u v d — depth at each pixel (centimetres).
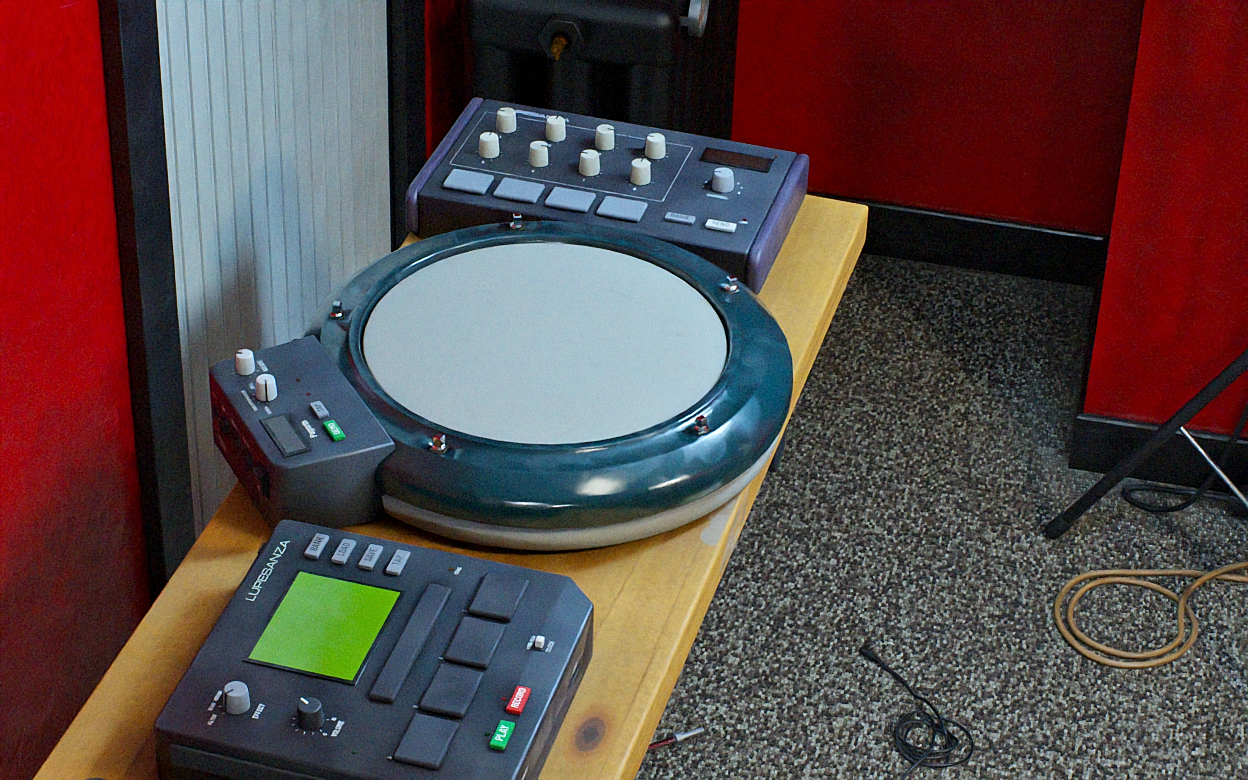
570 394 181.2
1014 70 322.3
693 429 178.3
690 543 178.7
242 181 229.3
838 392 315.2
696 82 291.7
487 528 175.4
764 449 181.5
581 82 278.5
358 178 264.8
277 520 176.0
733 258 201.1
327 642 162.1
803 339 198.9
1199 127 277.7
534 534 175.2
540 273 193.4
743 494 183.5
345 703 157.9
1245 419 283.8
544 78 280.0
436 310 189.1
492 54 278.3
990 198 332.8
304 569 167.9
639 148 212.8
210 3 214.1
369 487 177.0
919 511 297.0
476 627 163.2
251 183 231.9
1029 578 287.8
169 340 212.3
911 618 281.8
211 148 220.1
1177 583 287.8
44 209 186.9
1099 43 317.7
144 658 167.4
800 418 310.7
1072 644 278.3
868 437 308.1
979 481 301.8
